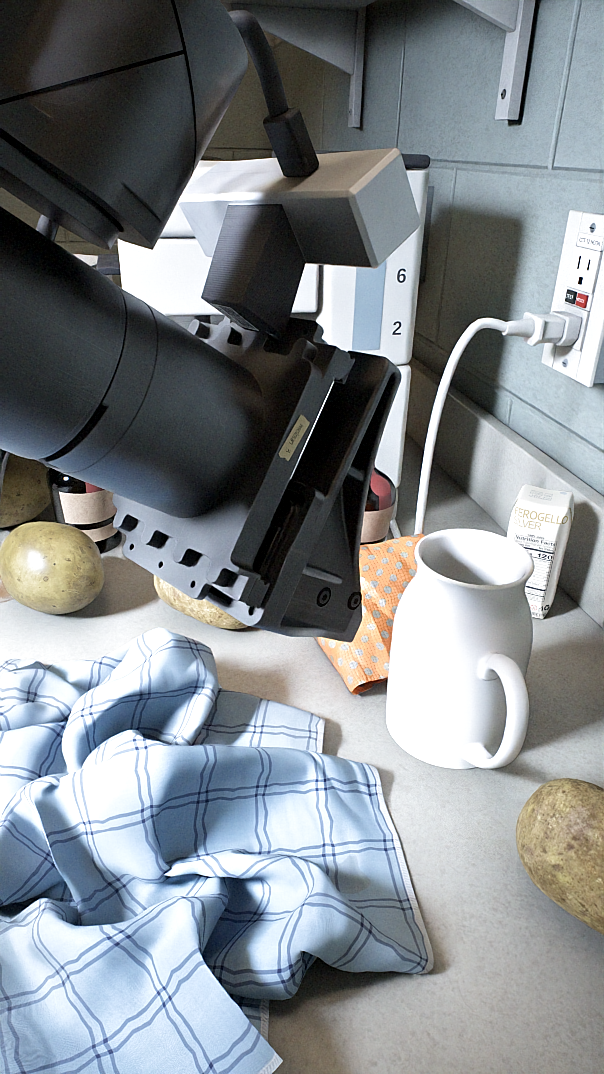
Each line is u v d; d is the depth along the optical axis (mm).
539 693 507
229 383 220
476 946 345
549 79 617
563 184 611
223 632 561
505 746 378
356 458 255
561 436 648
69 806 366
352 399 241
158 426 201
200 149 183
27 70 154
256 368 240
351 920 316
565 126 601
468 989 327
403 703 440
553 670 529
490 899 367
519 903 365
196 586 238
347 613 297
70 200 170
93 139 159
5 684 443
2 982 317
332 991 325
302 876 338
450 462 831
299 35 1013
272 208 226
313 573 251
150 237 185
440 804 419
